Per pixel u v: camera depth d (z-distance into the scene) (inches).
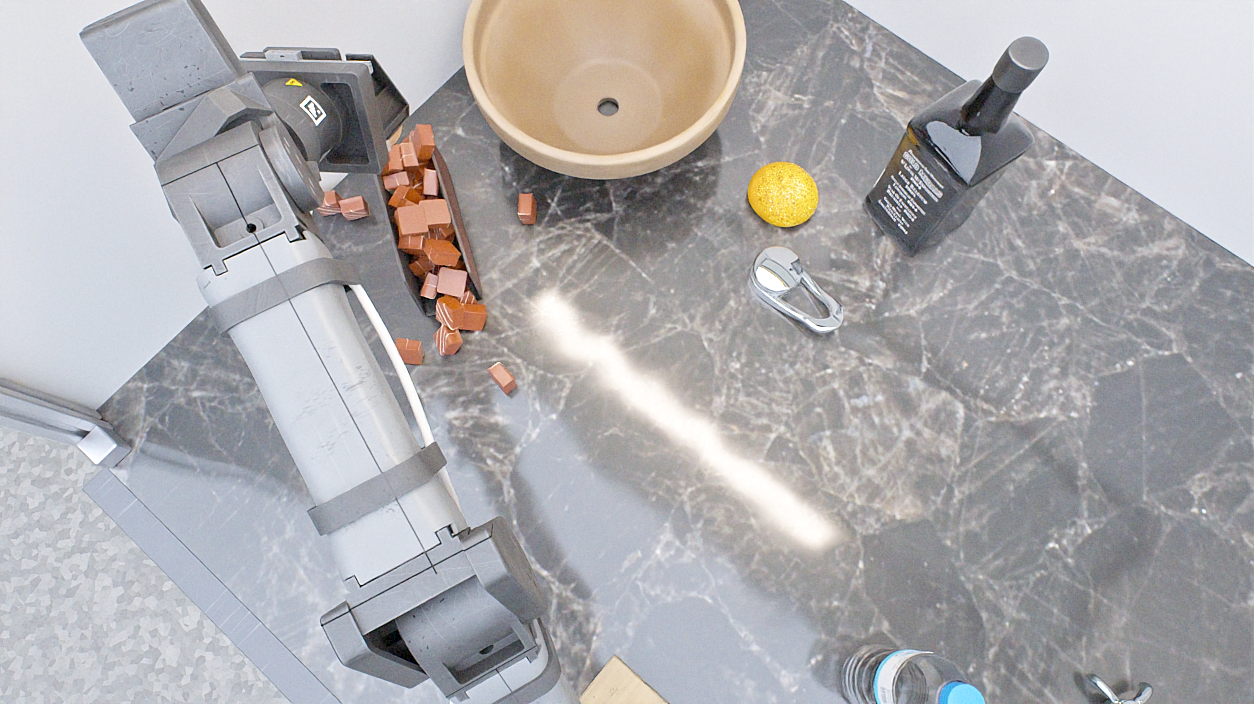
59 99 22.73
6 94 21.50
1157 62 29.79
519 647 18.01
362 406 15.33
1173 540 30.57
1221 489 31.12
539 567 30.37
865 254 34.07
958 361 32.67
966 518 30.83
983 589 30.07
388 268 33.97
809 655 29.42
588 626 29.74
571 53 36.04
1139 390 32.28
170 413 32.18
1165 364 32.59
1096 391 32.28
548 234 34.40
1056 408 32.08
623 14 35.52
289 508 31.05
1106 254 34.01
